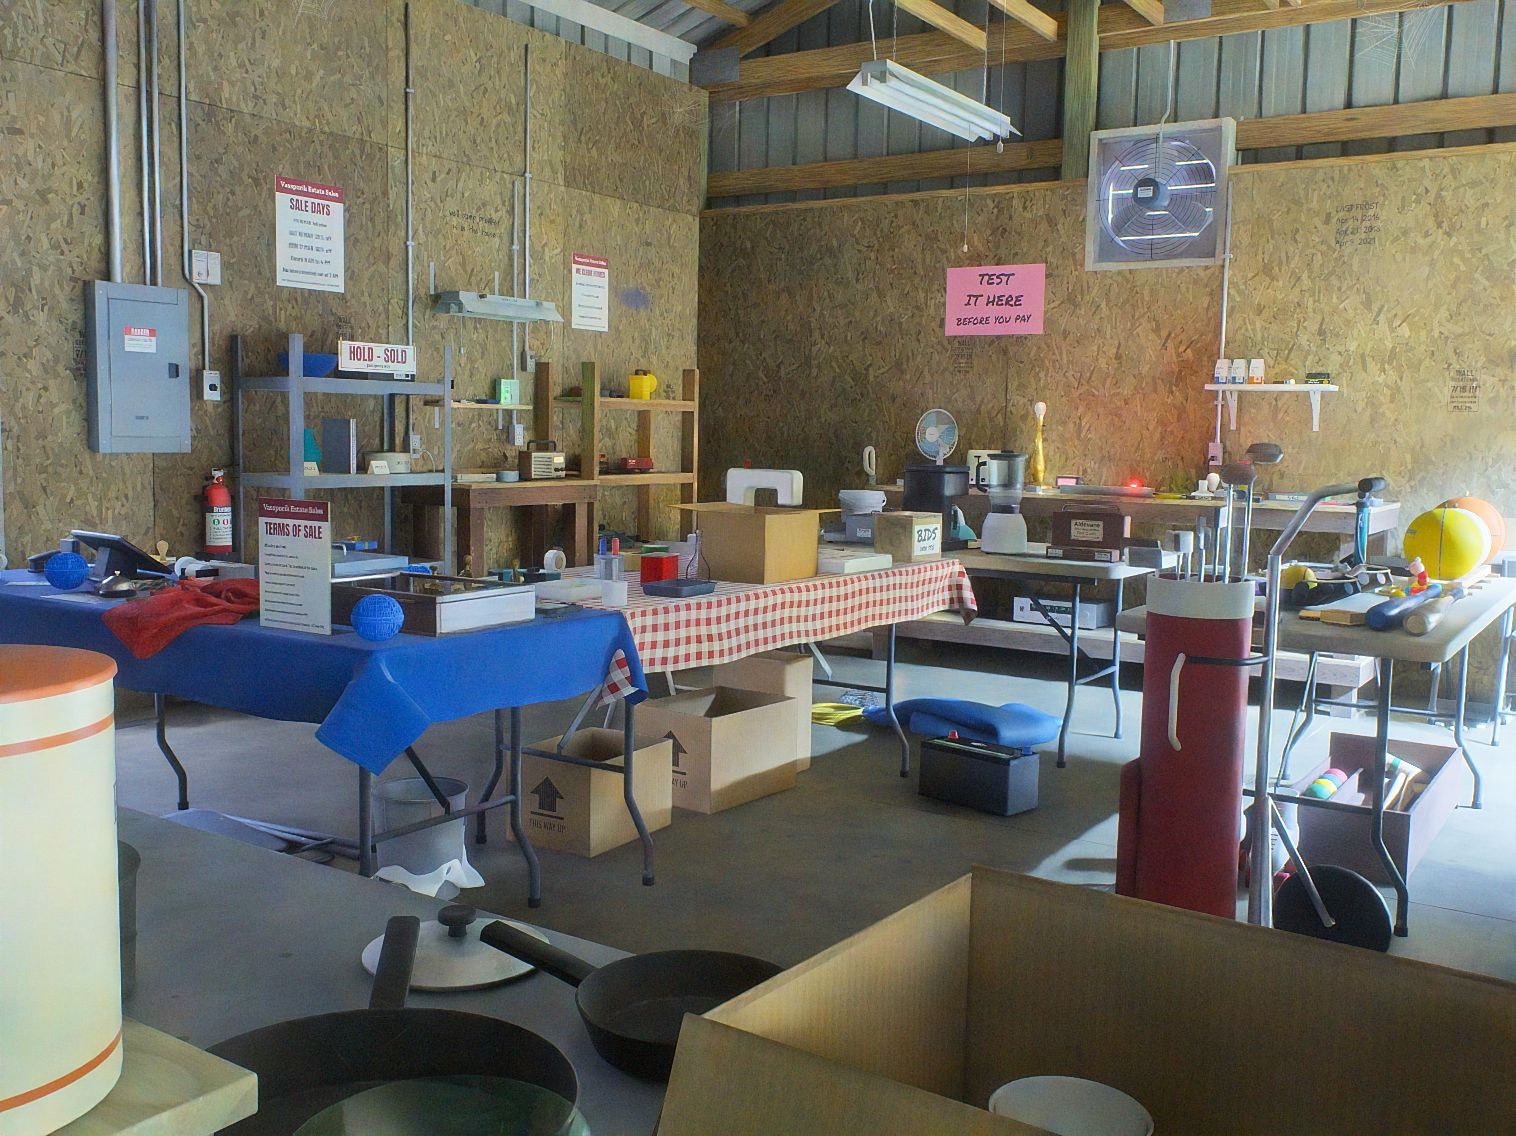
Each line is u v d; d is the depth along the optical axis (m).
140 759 4.844
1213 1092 0.824
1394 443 6.411
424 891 3.363
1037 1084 0.840
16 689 0.537
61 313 5.230
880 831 4.159
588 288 7.682
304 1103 0.913
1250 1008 0.808
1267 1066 0.804
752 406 8.353
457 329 6.898
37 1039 0.552
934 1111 0.589
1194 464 6.923
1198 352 6.874
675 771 4.376
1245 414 6.770
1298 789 4.341
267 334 5.987
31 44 5.067
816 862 3.850
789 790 4.607
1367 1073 0.772
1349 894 3.071
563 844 3.888
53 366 5.220
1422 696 6.421
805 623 4.029
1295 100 6.675
